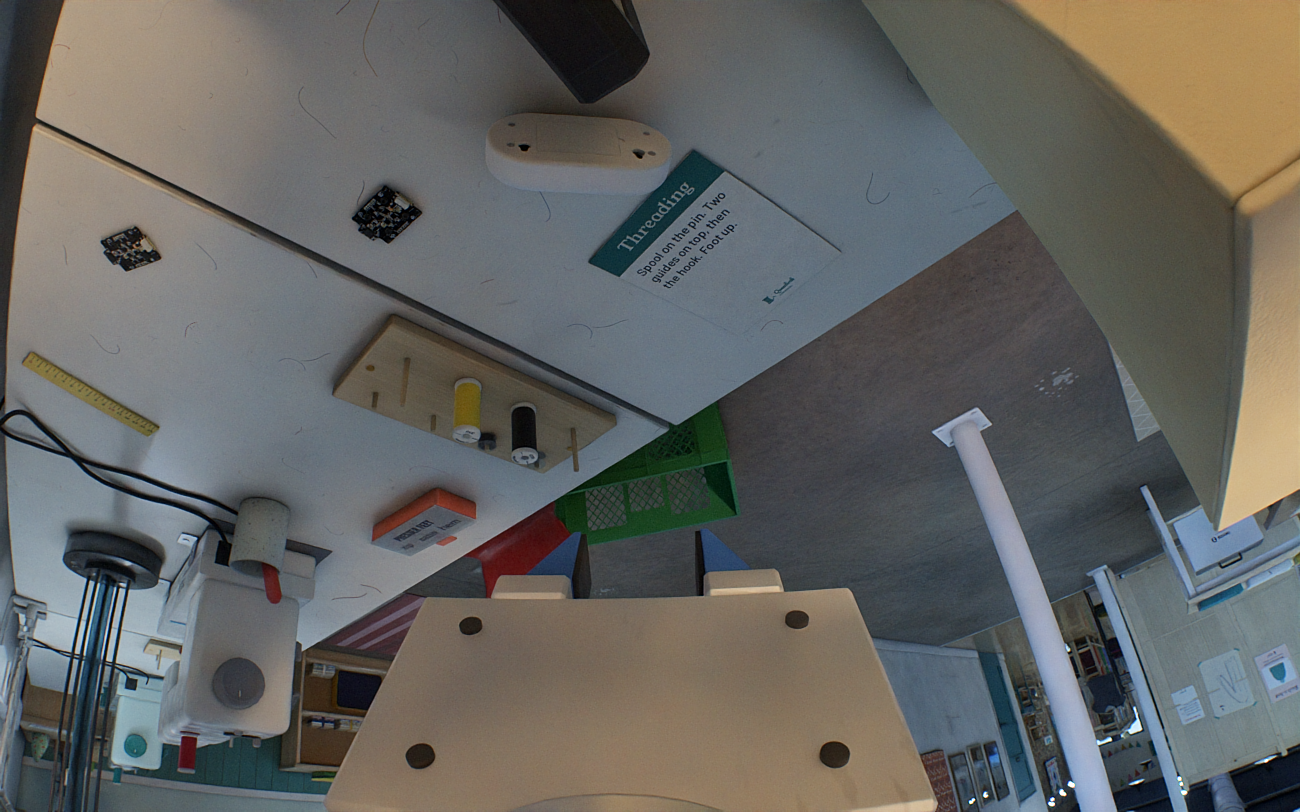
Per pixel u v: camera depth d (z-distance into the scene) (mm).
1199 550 3015
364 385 567
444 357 550
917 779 106
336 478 719
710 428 1862
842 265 534
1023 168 226
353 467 704
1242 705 3739
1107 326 254
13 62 321
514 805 108
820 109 407
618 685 139
